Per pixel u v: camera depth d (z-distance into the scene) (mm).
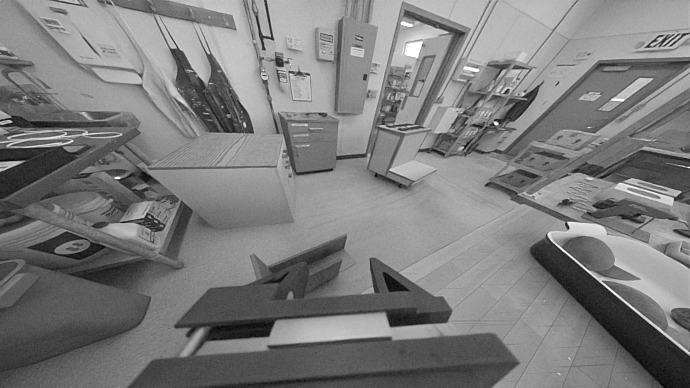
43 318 514
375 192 2026
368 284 1075
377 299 60
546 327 274
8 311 457
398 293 62
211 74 1378
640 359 242
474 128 3072
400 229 1527
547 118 3279
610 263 332
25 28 969
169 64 1284
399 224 1583
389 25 1639
